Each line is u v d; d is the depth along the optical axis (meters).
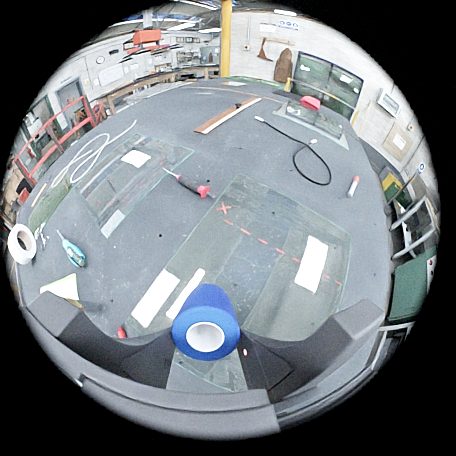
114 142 0.435
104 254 0.222
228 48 1.488
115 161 0.365
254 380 0.051
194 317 0.085
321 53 0.951
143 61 3.638
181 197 0.289
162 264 0.221
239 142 0.395
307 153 0.390
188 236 0.244
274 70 1.707
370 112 1.194
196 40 4.467
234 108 0.547
